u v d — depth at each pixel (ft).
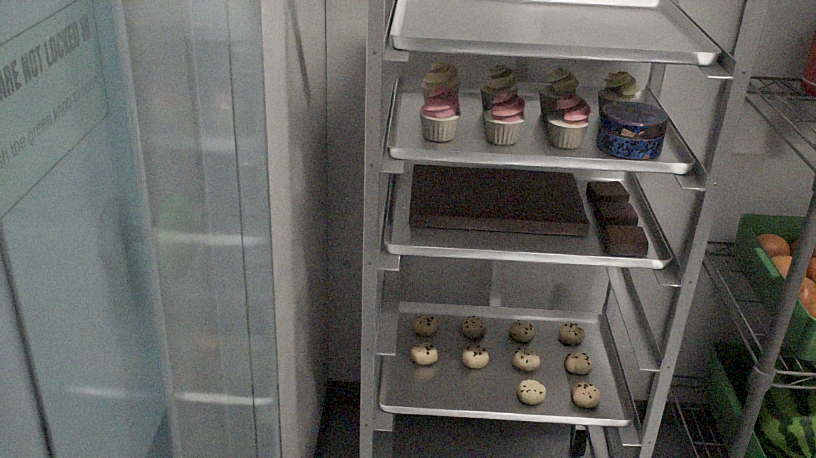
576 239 4.379
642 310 4.672
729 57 3.539
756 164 5.491
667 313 6.118
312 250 5.149
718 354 6.003
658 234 4.363
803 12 4.982
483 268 5.994
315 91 4.874
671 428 6.588
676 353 4.227
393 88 4.654
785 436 5.163
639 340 4.515
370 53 3.510
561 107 4.015
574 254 4.237
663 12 4.436
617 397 4.894
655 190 5.619
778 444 5.201
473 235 4.372
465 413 4.652
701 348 6.264
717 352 5.995
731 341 6.219
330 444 6.275
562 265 5.951
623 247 4.204
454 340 5.329
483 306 5.575
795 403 5.187
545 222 4.367
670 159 4.028
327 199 5.771
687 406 6.520
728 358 6.016
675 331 4.158
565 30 4.038
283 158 3.895
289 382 4.492
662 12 4.442
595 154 4.045
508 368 5.096
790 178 5.530
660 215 5.713
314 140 4.952
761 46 5.096
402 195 4.760
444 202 4.501
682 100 5.292
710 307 6.075
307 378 5.259
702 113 5.330
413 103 4.582
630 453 6.320
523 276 6.013
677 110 5.328
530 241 4.339
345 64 5.273
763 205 5.639
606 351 5.287
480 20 4.142
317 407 5.922
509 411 4.745
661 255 4.244
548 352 5.257
